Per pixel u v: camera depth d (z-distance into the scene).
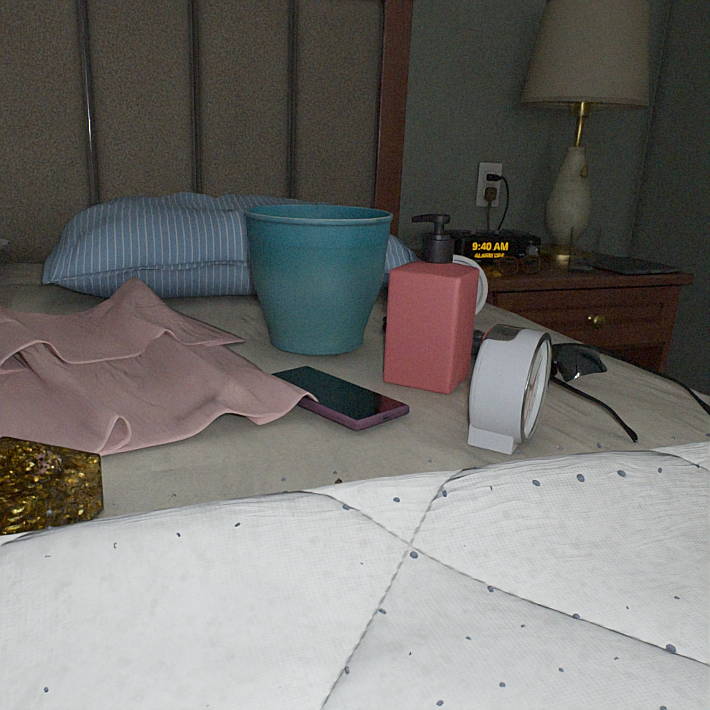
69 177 1.343
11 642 0.289
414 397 0.697
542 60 1.567
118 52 1.303
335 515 0.367
